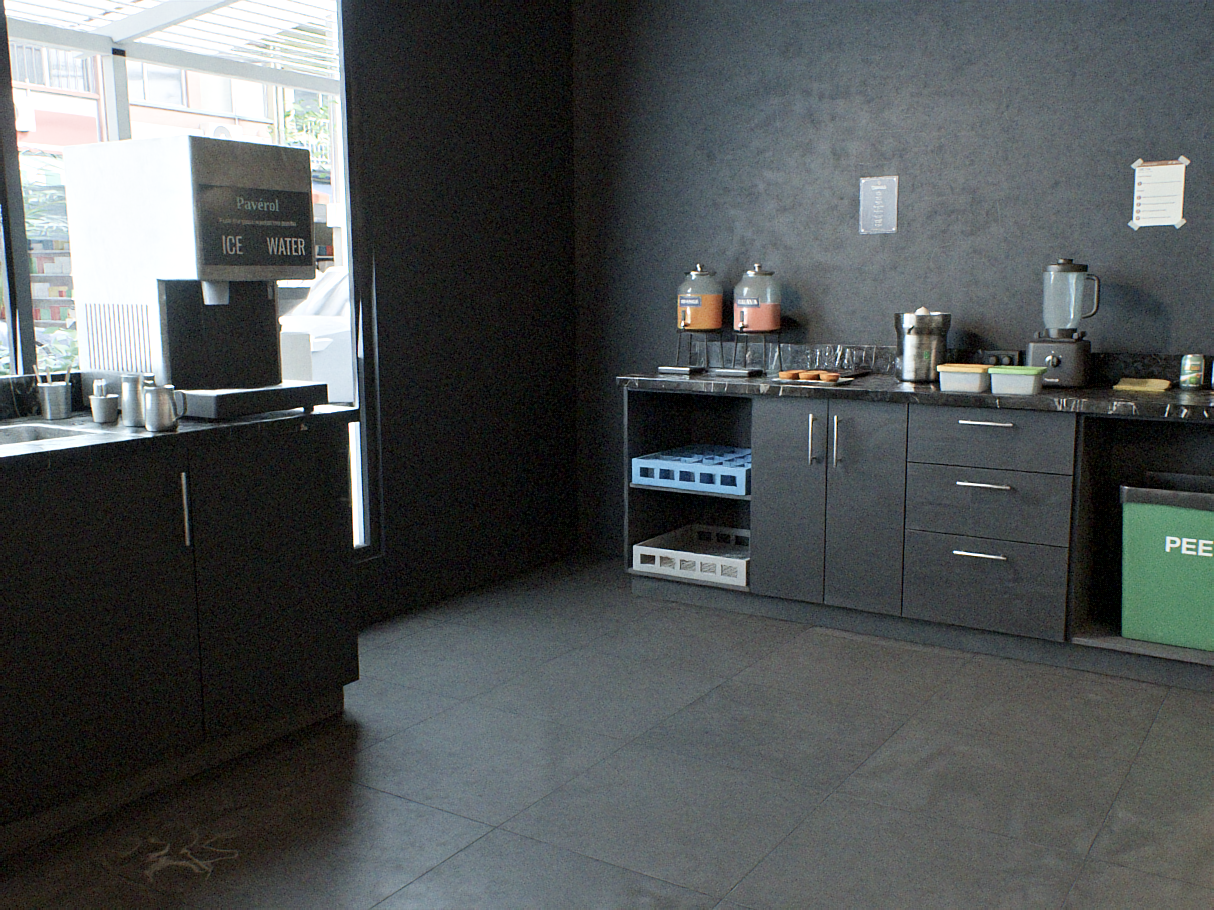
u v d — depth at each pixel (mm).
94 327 3211
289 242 3188
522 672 3846
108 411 3030
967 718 3438
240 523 3064
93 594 2725
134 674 2834
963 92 4290
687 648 4082
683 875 2551
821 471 4184
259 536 3121
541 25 4963
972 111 4282
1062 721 3416
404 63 4295
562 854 2645
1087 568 3941
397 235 4332
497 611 4541
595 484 5409
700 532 5113
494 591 4827
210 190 2963
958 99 4303
